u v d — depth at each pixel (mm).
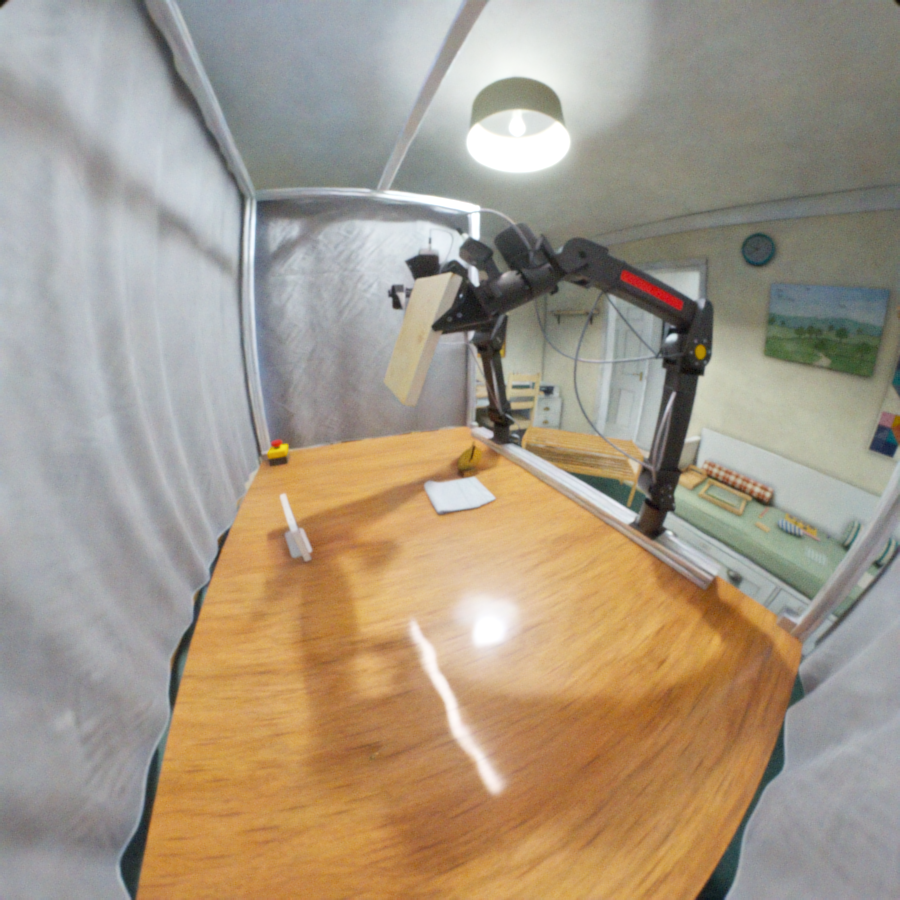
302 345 906
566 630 341
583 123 693
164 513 301
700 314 308
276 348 862
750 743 122
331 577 438
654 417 3077
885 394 456
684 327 348
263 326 814
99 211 120
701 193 896
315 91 512
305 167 1015
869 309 436
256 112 526
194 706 180
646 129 612
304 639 315
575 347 2745
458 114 739
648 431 3197
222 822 86
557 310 2741
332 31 282
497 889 72
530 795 147
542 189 1372
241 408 743
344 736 201
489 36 340
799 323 805
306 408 993
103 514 177
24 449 87
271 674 254
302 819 112
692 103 390
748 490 1215
